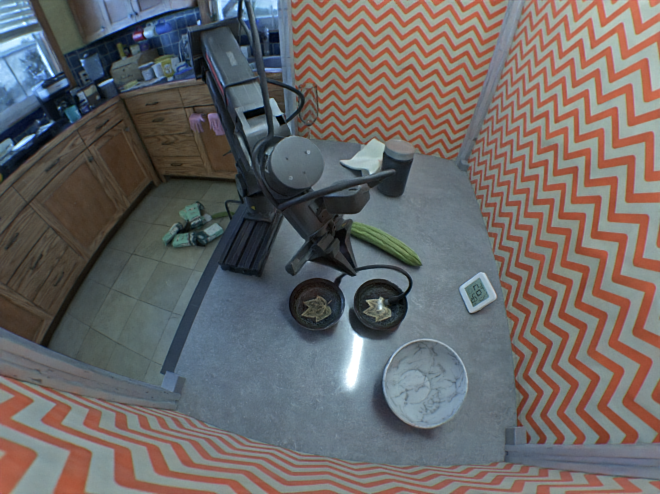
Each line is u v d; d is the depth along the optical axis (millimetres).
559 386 237
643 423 103
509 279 436
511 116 445
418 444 296
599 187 217
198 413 318
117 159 1414
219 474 132
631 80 138
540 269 342
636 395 122
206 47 279
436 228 560
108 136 1267
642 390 117
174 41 1373
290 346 396
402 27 467
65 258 1108
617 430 127
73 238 1157
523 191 412
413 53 517
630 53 128
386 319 411
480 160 619
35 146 814
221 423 312
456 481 186
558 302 285
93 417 124
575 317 243
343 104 685
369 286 436
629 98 148
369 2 430
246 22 1204
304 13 475
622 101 159
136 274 1382
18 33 585
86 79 1221
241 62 292
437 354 350
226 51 285
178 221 1670
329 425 320
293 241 531
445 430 306
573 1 185
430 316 428
